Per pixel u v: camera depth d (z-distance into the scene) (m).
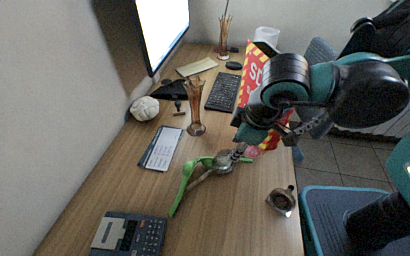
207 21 1.244
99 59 0.619
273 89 0.257
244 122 0.358
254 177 0.620
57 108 0.500
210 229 0.518
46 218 0.517
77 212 0.562
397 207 0.730
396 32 0.251
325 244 0.911
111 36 0.657
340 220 0.982
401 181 0.674
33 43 0.420
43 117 0.467
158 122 0.813
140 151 0.709
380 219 0.783
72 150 0.568
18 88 0.405
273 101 0.272
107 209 0.565
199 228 0.521
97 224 0.537
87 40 0.561
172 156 0.689
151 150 0.698
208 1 1.158
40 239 0.509
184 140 0.739
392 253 0.878
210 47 1.304
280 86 0.250
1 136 0.388
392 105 0.229
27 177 0.451
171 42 0.821
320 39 0.891
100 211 0.561
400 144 0.706
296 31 1.169
